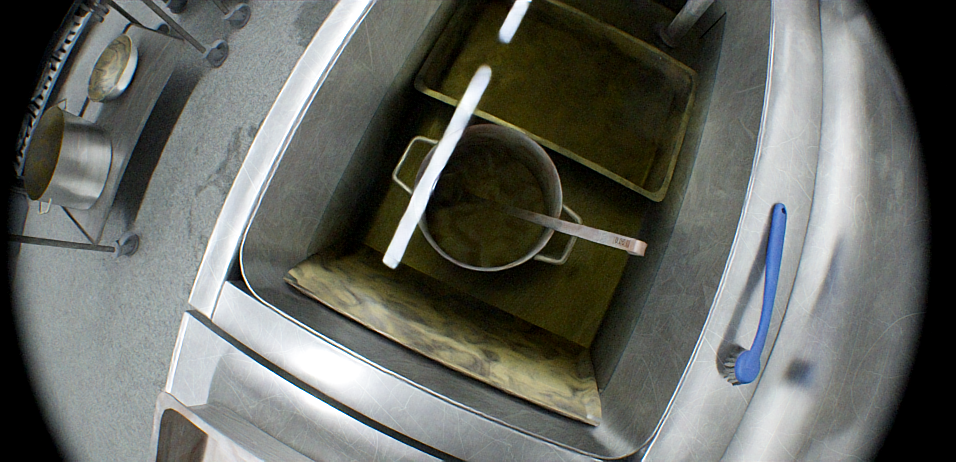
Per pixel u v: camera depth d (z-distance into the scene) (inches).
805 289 16.34
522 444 17.08
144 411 51.25
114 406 51.21
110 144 44.48
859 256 12.73
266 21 56.61
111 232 53.92
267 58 55.96
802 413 12.79
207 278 17.77
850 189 14.51
